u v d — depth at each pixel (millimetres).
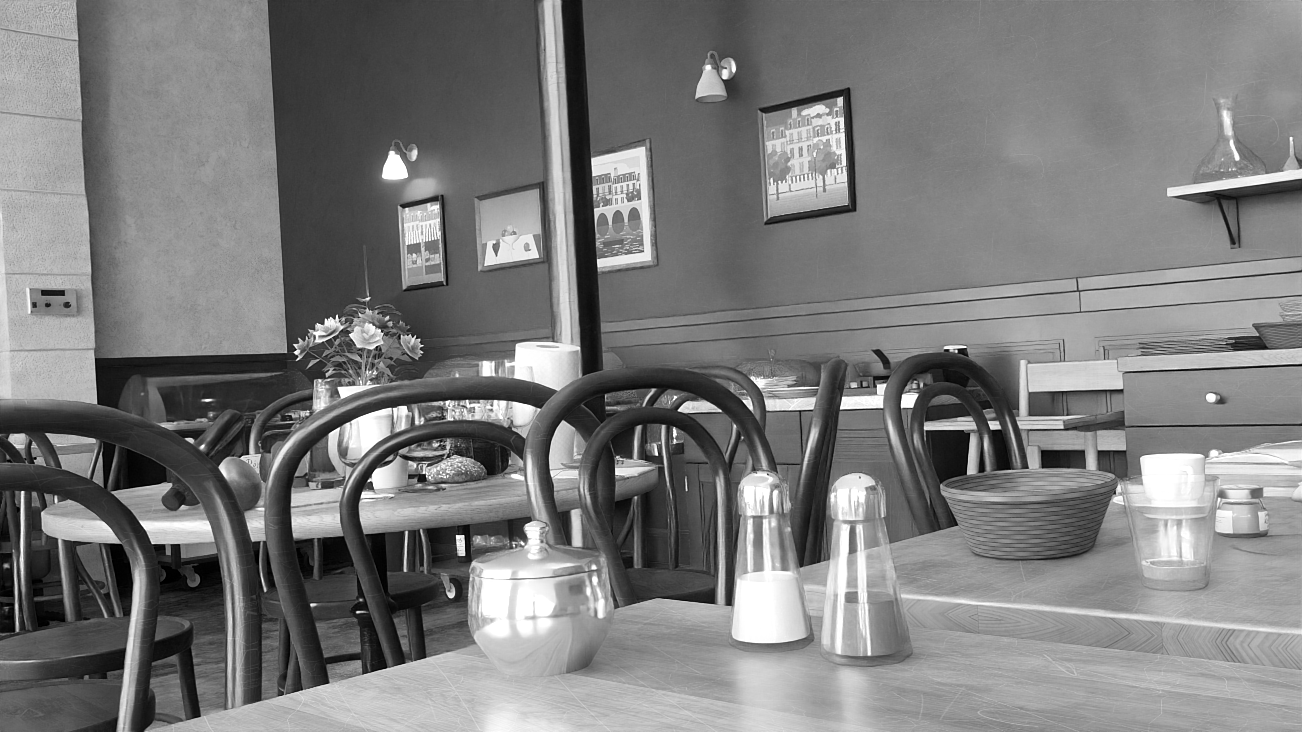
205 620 5077
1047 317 3895
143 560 1044
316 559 3054
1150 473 1248
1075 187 3817
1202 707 571
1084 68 3783
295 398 3101
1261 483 1493
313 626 1465
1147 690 604
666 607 884
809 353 4515
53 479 1002
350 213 6436
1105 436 3635
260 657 1086
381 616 1472
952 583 948
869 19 4288
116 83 6237
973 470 3563
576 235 4249
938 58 4115
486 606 695
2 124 5674
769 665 696
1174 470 1231
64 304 5797
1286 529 1124
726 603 1579
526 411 2347
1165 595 859
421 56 5982
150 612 1035
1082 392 3828
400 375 6006
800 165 4497
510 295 5613
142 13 6352
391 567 5710
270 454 2363
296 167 6763
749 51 4644
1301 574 908
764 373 4657
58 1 5880
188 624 2528
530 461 1404
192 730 627
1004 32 3954
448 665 740
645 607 889
